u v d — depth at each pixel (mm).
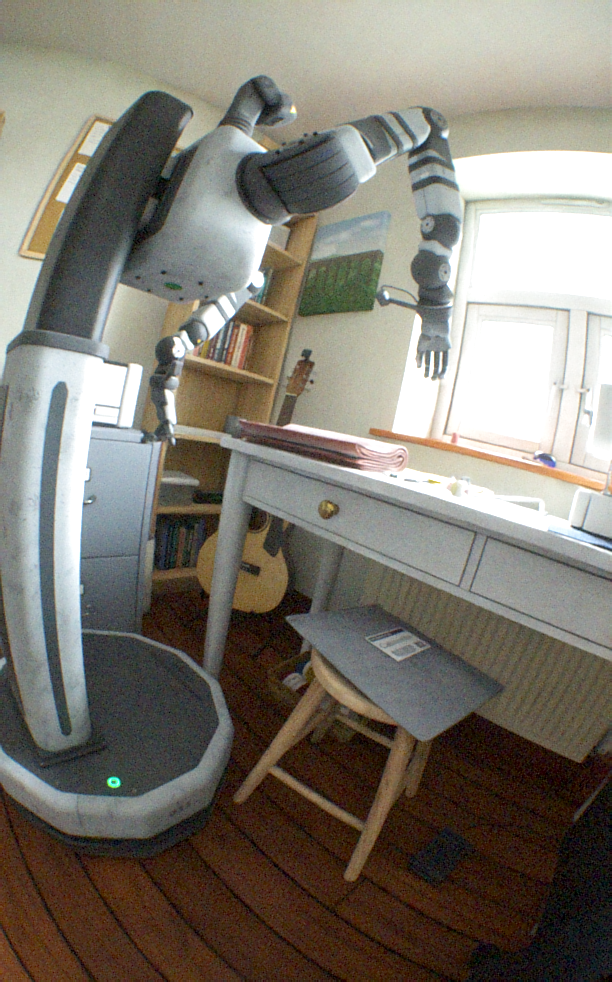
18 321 995
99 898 286
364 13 390
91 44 415
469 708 444
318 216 1454
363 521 597
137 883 351
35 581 343
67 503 359
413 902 384
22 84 405
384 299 534
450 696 454
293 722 577
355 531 608
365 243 1262
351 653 540
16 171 689
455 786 729
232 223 370
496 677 862
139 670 680
